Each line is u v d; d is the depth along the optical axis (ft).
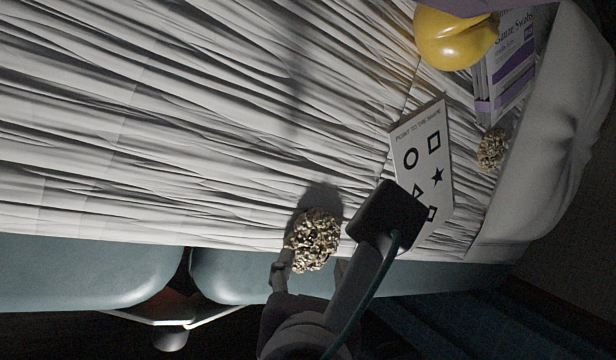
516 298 3.002
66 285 0.724
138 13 0.647
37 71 0.584
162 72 0.703
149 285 0.840
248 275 1.006
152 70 0.691
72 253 0.712
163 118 0.732
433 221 1.475
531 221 1.689
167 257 0.848
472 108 1.415
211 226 0.881
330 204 1.098
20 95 0.580
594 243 2.371
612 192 2.339
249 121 0.856
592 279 2.340
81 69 0.621
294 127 0.932
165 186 0.778
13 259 0.652
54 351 3.135
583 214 2.461
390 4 1.000
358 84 1.019
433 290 1.732
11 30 0.547
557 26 1.540
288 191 0.985
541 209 1.650
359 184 1.149
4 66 0.556
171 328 0.923
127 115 0.690
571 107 1.551
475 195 1.654
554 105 1.555
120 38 0.643
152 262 0.824
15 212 0.624
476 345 2.462
